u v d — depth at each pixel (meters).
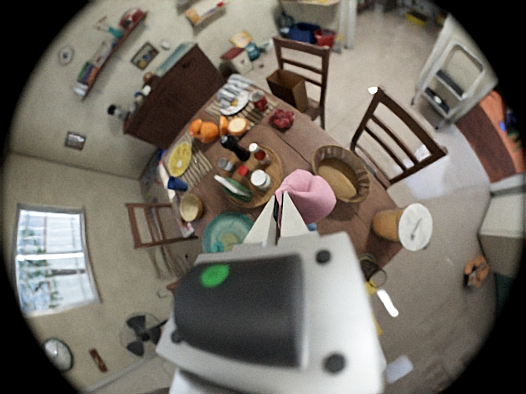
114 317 0.701
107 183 1.574
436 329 0.574
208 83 1.504
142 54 0.852
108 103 0.999
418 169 0.451
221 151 0.761
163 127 1.591
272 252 0.060
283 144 0.650
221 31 1.167
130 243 1.444
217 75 1.475
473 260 0.518
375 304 0.983
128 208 0.887
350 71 1.219
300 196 0.166
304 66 0.668
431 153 0.346
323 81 0.676
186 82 1.308
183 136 0.888
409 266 0.911
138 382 0.389
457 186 0.730
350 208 0.535
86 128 0.945
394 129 1.050
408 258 0.928
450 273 0.672
